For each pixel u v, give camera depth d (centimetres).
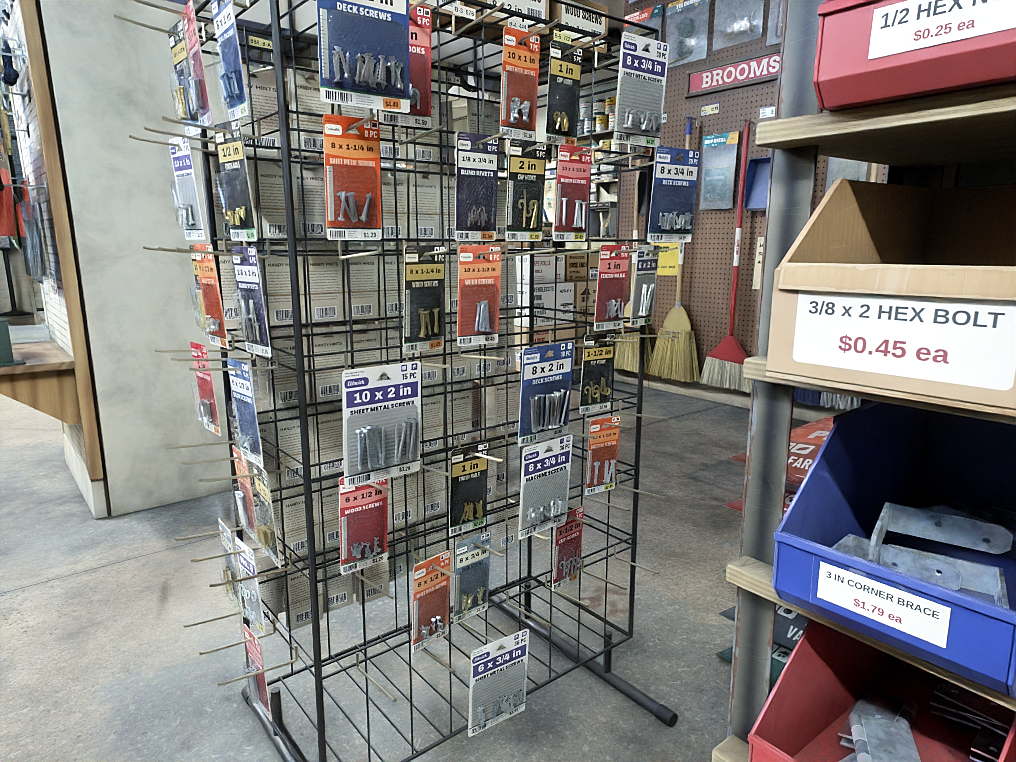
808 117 44.9
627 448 278.8
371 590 128.5
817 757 57.0
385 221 117.9
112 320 201.5
